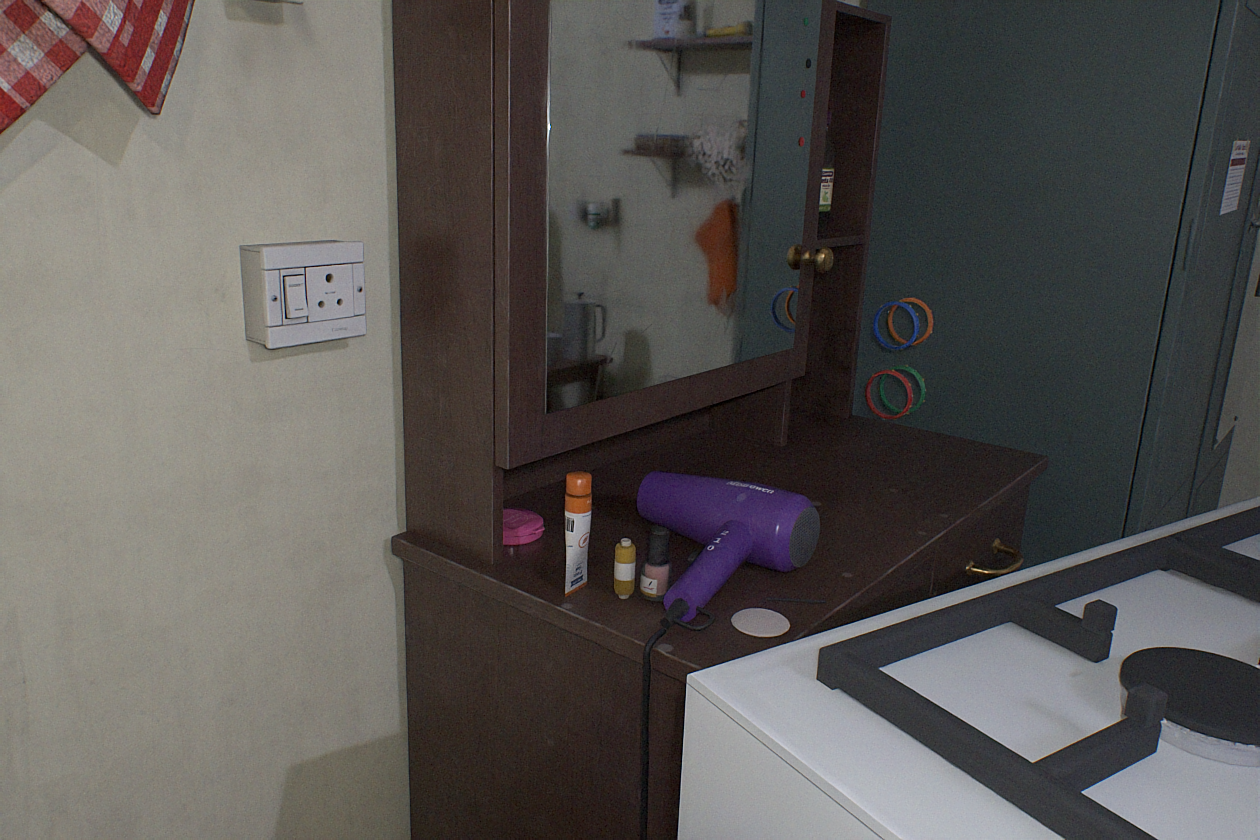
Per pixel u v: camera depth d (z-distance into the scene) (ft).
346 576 3.266
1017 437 5.047
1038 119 4.700
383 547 3.366
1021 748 1.521
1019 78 4.719
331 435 3.108
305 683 3.220
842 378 4.906
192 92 2.557
